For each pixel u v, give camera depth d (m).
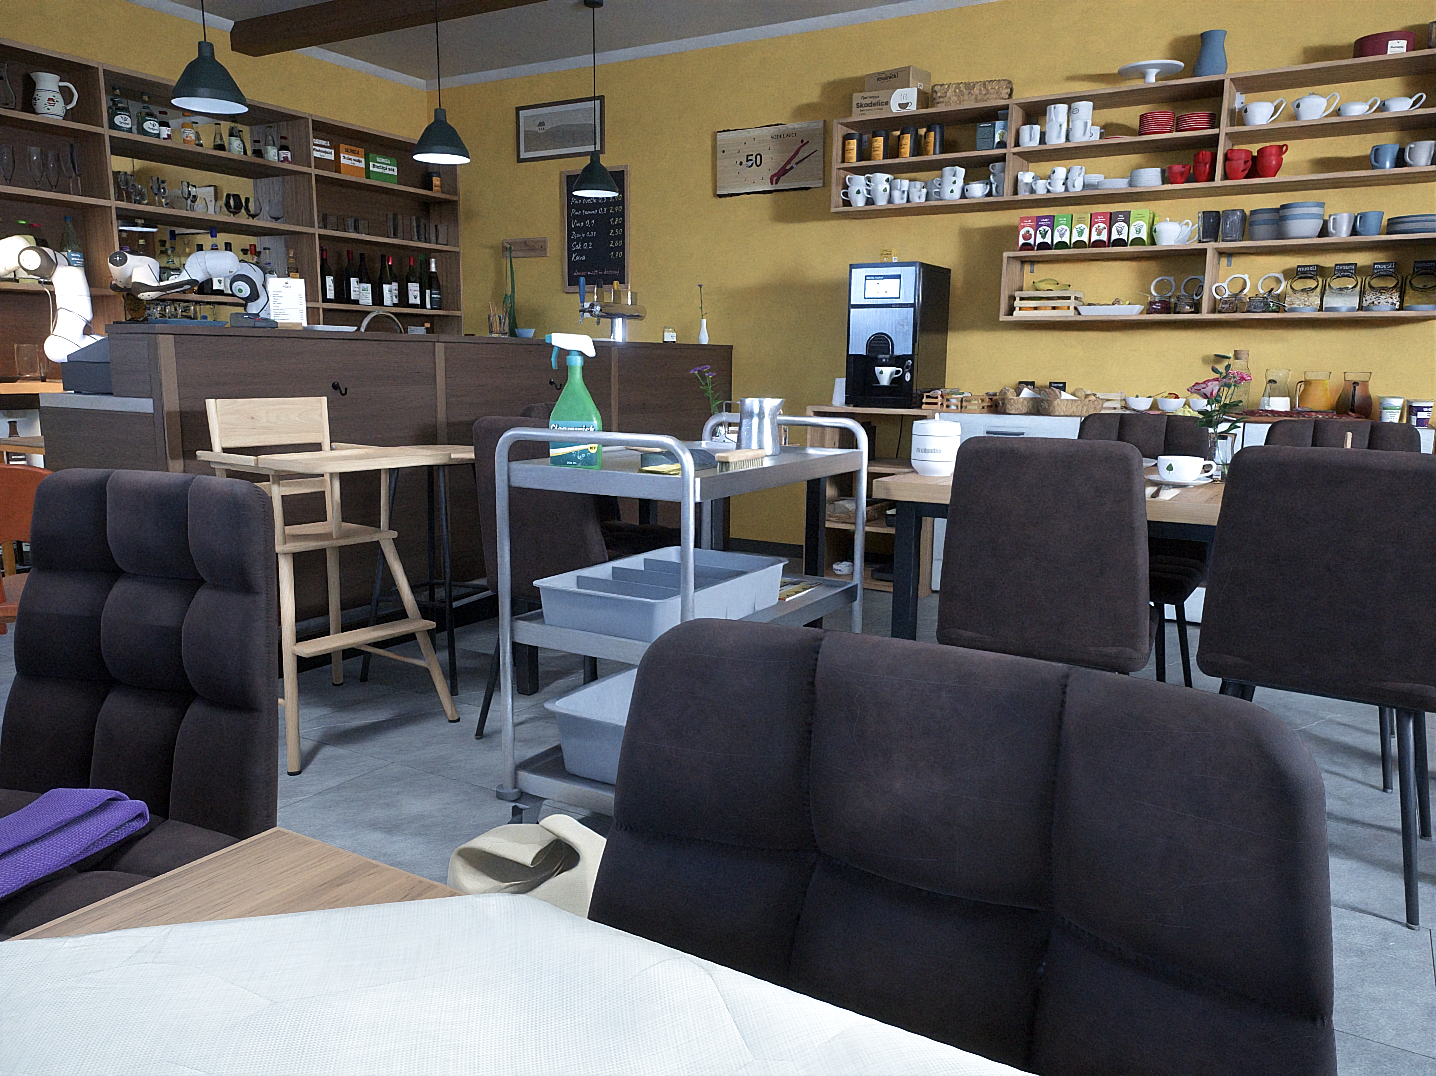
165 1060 0.441
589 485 2.025
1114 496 2.140
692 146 5.673
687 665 0.620
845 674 0.578
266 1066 0.438
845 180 5.076
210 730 1.302
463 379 4.041
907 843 0.564
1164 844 0.495
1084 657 2.260
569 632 2.102
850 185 4.967
